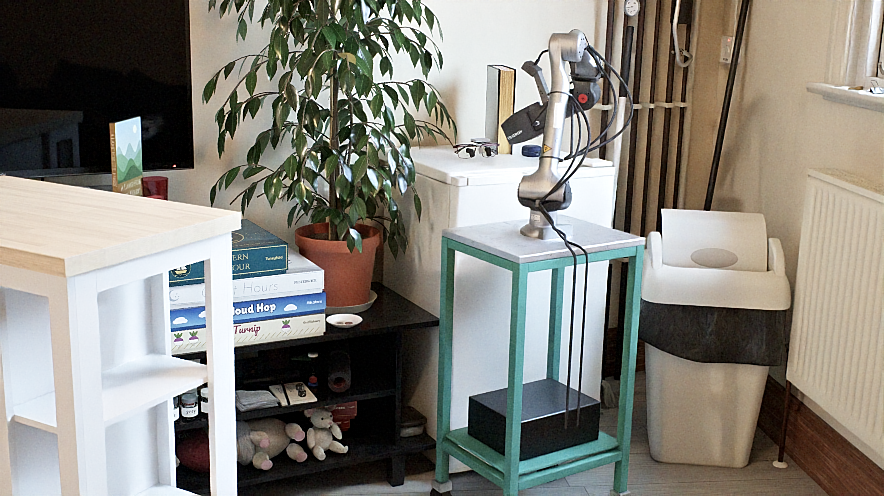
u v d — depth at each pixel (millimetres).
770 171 3260
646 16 3467
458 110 3222
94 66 2494
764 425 3267
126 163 2497
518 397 2393
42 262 1592
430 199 2823
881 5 2720
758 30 3338
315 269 2619
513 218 2777
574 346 2968
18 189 2056
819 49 2948
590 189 2875
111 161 2448
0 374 1715
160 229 1760
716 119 3679
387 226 3081
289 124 2872
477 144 2948
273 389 2758
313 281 2608
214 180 2918
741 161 3473
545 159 2496
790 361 2897
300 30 2557
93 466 1695
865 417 2520
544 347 2916
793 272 3112
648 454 3095
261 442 2641
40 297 1791
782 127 3177
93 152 2536
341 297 2801
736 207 3515
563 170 2833
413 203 2916
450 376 2629
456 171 2741
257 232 2652
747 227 3005
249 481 2638
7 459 1749
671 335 2902
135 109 2559
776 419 3185
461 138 3248
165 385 1881
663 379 2964
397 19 3064
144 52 2540
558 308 2784
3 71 2406
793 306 2877
